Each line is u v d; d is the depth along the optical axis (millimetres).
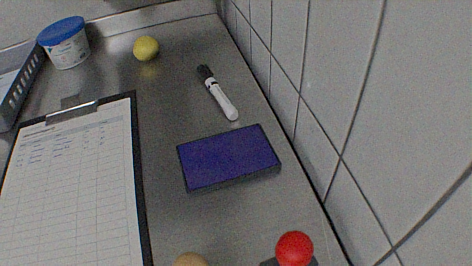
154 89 462
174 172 342
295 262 200
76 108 428
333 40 236
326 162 309
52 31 514
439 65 129
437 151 143
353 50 210
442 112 134
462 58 113
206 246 274
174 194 320
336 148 278
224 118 401
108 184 329
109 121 409
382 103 190
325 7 233
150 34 611
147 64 520
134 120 408
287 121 413
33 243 273
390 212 202
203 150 347
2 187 333
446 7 114
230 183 317
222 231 284
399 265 195
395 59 164
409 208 177
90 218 296
